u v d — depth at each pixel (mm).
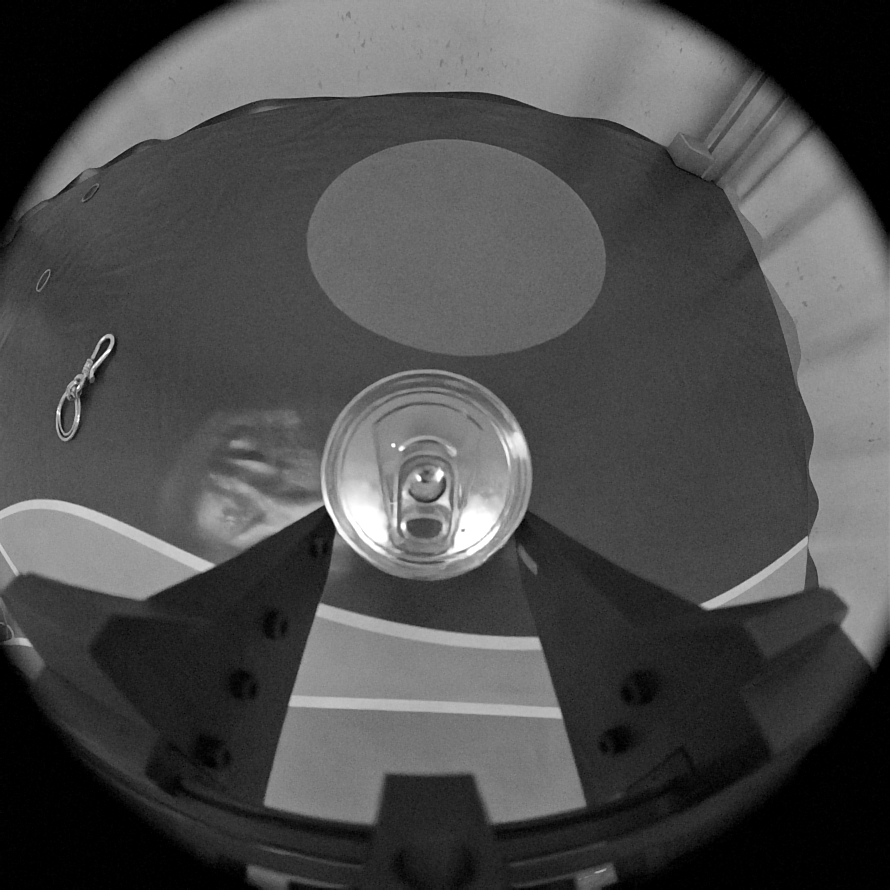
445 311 218
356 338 211
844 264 157
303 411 201
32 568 157
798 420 231
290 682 66
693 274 245
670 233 252
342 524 89
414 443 96
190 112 229
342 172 238
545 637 78
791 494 217
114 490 182
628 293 233
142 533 179
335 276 218
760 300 251
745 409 225
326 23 163
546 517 200
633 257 241
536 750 172
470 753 170
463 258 227
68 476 178
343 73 231
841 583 173
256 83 236
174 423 194
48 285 204
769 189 222
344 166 239
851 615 147
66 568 165
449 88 269
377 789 160
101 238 217
